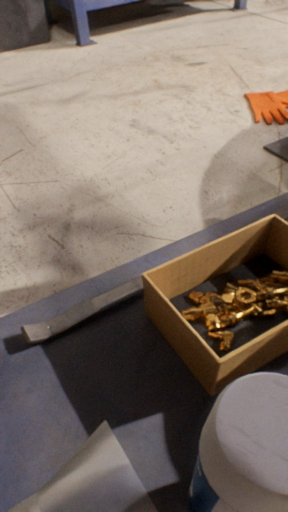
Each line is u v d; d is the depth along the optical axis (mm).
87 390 437
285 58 1517
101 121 1222
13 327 502
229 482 174
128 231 853
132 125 1193
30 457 390
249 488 162
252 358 404
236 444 172
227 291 488
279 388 189
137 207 910
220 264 514
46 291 744
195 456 383
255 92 1315
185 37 1750
